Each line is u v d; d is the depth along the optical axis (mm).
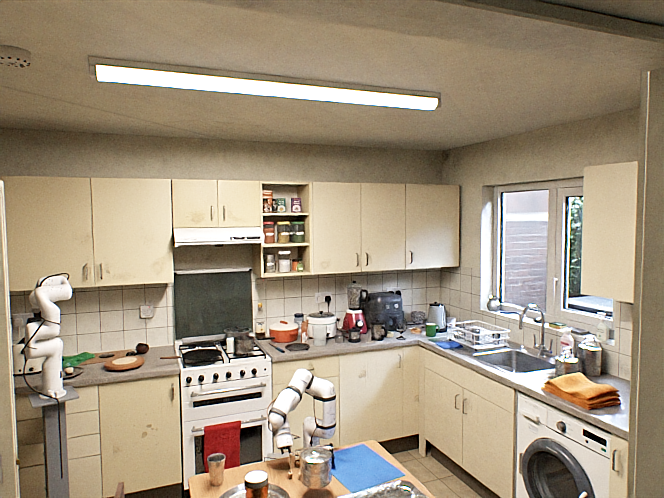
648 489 468
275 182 3493
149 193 3160
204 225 3303
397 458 3674
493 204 3918
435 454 3650
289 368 3322
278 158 3799
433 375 3534
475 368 3048
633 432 486
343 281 4072
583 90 2275
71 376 2832
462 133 3449
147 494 3075
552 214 3364
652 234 456
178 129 3205
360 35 1559
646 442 468
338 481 2010
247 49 1681
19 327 3184
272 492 1931
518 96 2381
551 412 2526
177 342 3523
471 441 3144
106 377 2872
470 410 3143
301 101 2449
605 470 2243
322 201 3616
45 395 2505
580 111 2740
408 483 1960
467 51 1719
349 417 3518
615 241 2444
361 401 3547
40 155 3194
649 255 459
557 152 3160
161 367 3041
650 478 465
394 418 3662
